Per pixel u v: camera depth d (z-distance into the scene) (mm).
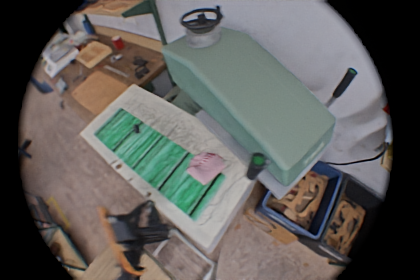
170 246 1392
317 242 911
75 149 1992
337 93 539
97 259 588
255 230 1386
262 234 1364
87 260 1370
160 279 544
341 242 940
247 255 1300
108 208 1600
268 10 616
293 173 499
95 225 1528
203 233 559
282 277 1187
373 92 572
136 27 1239
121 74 1183
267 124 498
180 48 629
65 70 1352
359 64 540
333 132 604
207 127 688
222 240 1377
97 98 1085
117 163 722
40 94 2732
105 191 1689
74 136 2097
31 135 2237
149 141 757
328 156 1047
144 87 1193
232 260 1295
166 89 1811
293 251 1269
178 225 615
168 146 734
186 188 637
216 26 586
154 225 386
